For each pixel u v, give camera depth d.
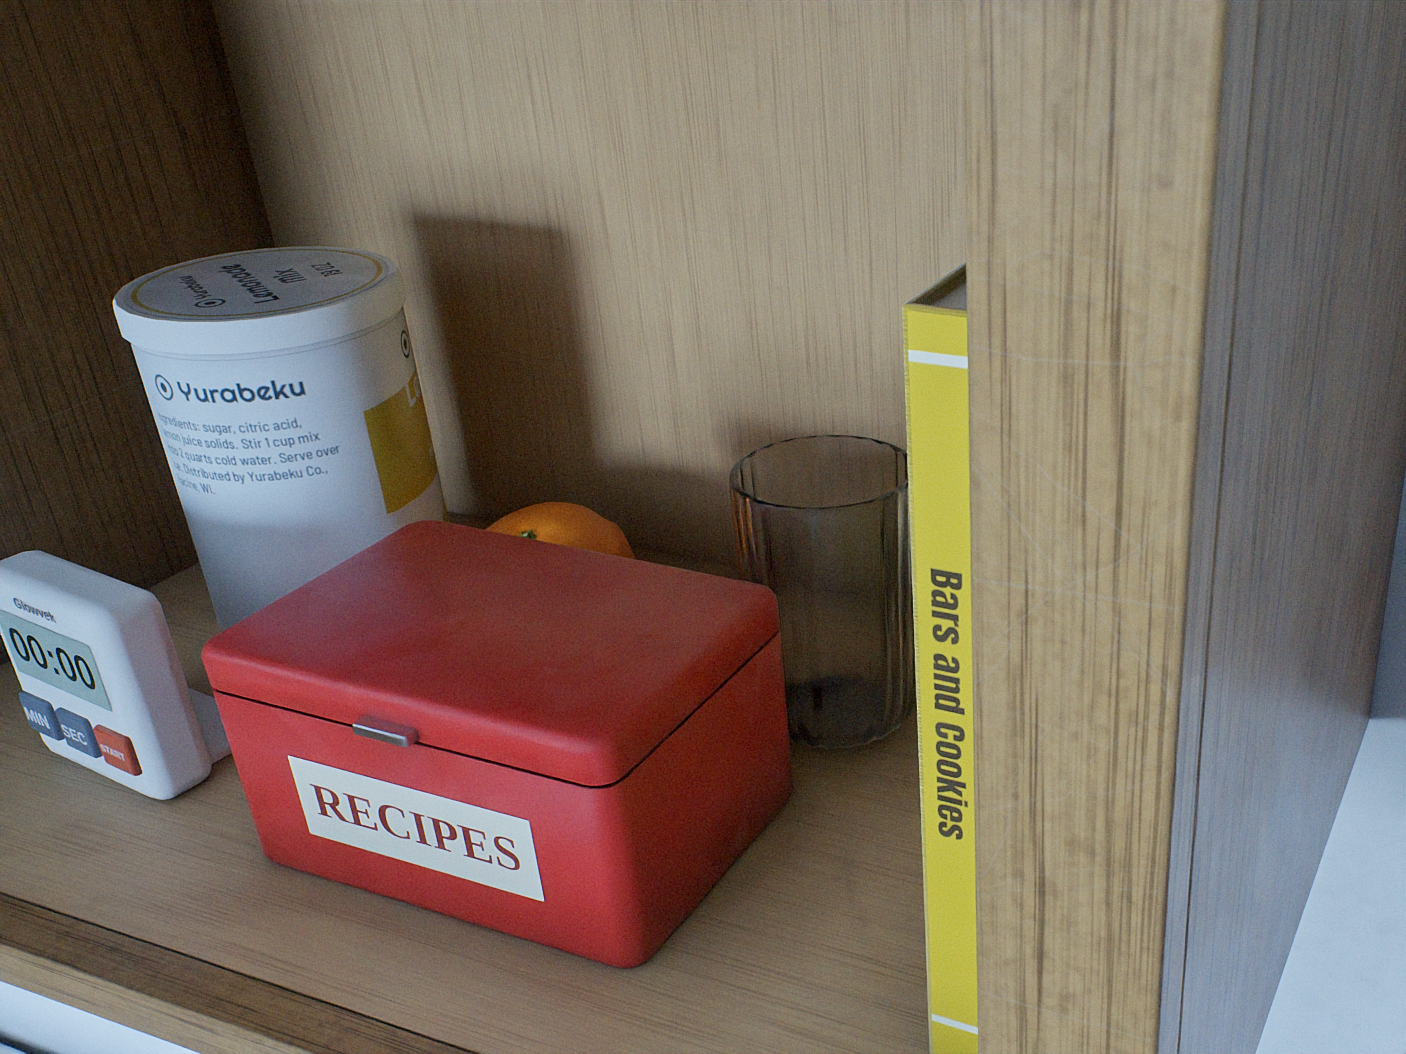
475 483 0.721
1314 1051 0.679
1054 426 0.234
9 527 0.609
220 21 0.653
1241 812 0.332
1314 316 0.300
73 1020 1.175
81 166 0.610
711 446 0.651
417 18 0.611
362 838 0.467
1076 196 0.215
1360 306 0.356
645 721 0.421
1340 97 0.281
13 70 0.579
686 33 0.565
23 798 0.535
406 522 0.584
